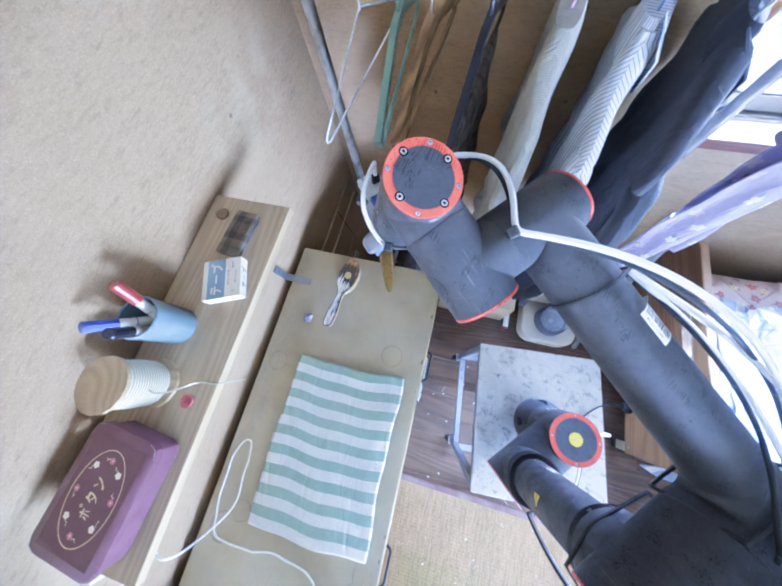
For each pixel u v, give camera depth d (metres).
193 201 0.552
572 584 1.230
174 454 0.436
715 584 0.238
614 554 0.285
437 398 1.512
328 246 1.192
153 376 0.437
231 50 0.564
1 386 0.350
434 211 0.256
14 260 0.338
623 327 0.270
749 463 0.255
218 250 0.539
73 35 0.347
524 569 1.261
